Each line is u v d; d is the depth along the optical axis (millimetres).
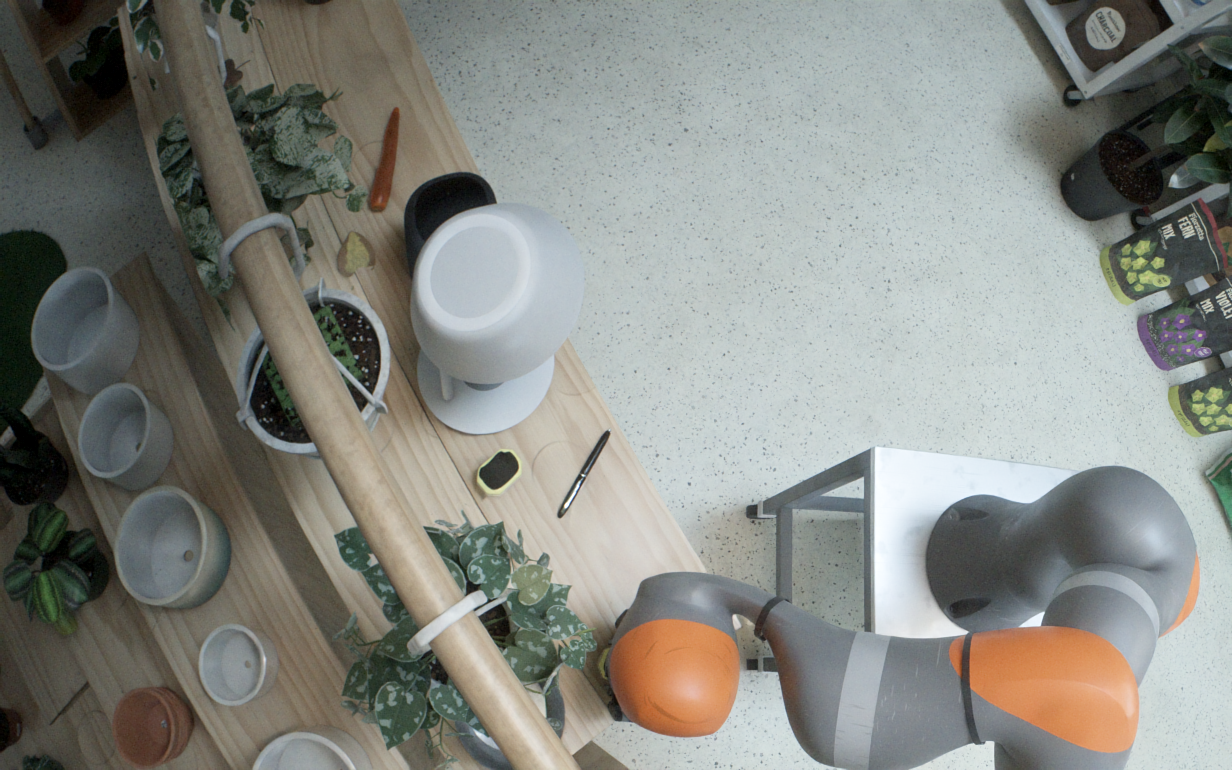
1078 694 779
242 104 492
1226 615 2806
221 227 298
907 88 2099
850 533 2063
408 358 897
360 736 839
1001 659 791
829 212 1994
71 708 814
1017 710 784
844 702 788
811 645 803
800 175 1943
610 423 1063
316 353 341
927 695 791
